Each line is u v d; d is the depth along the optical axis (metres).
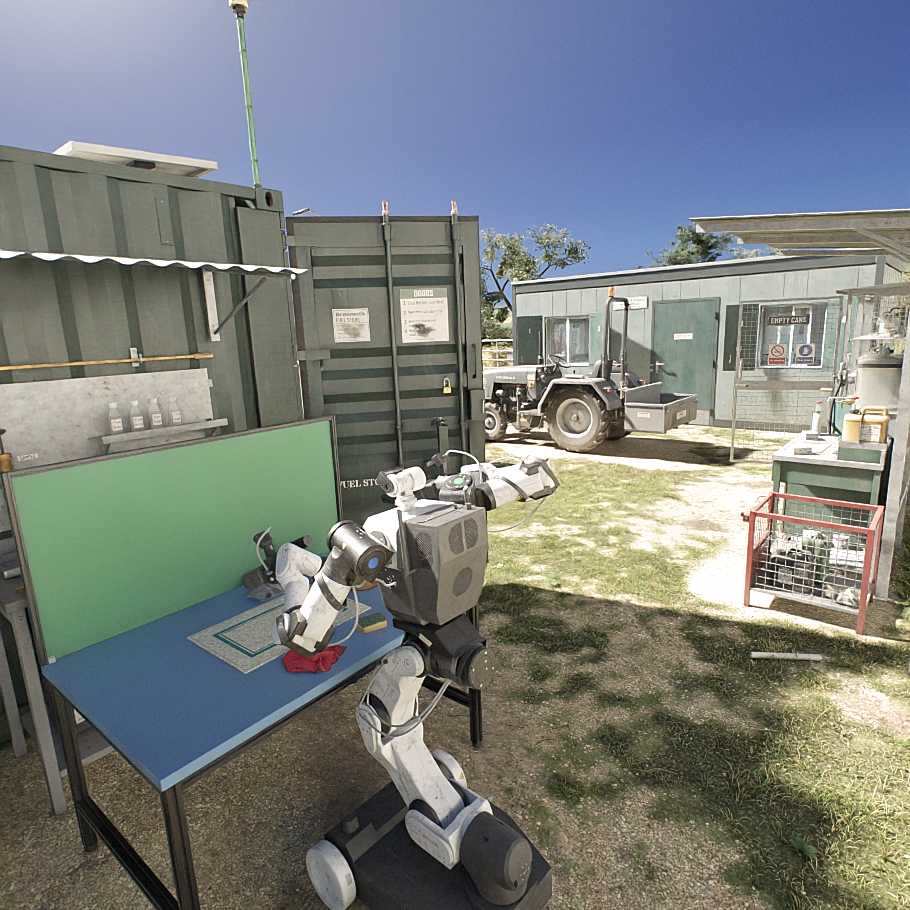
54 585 1.959
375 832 1.892
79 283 2.697
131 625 2.169
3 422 2.476
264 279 2.770
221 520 2.407
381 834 1.897
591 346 10.837
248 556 2.523
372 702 1.858
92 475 2.015
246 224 3.244
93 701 1.742
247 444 2.464
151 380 2.915
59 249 2.616
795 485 4.295
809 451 3.890
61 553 1.965
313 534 2.785
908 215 3.396
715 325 9.461
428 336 3.764
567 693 2.873
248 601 2.360
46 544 1.929
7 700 2.535
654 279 9.953
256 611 2.262
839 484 3.733
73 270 2.674
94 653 2.012
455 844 1.695
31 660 2.135
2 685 2.515
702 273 9.444
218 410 3.275
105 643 2.076
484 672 1.599
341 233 3.532
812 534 4.159
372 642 2.008
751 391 9.303
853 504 3.618
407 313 3.710
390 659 1.720
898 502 3.540
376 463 3.867
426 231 3.624
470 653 1.580
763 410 9.242
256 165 3.349
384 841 1.882
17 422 2.514
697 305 9.583
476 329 3.805
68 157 2.582
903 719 2.595
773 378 9.067
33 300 2.549
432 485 2.079
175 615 2.266
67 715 1.987
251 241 3.277
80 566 2.015
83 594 2.031
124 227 2.813
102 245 2.721
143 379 2.885
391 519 1.586
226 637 2.075
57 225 2.605
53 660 1.963
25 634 2.112
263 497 2.551
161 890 1.694
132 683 1.825
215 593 2.420
